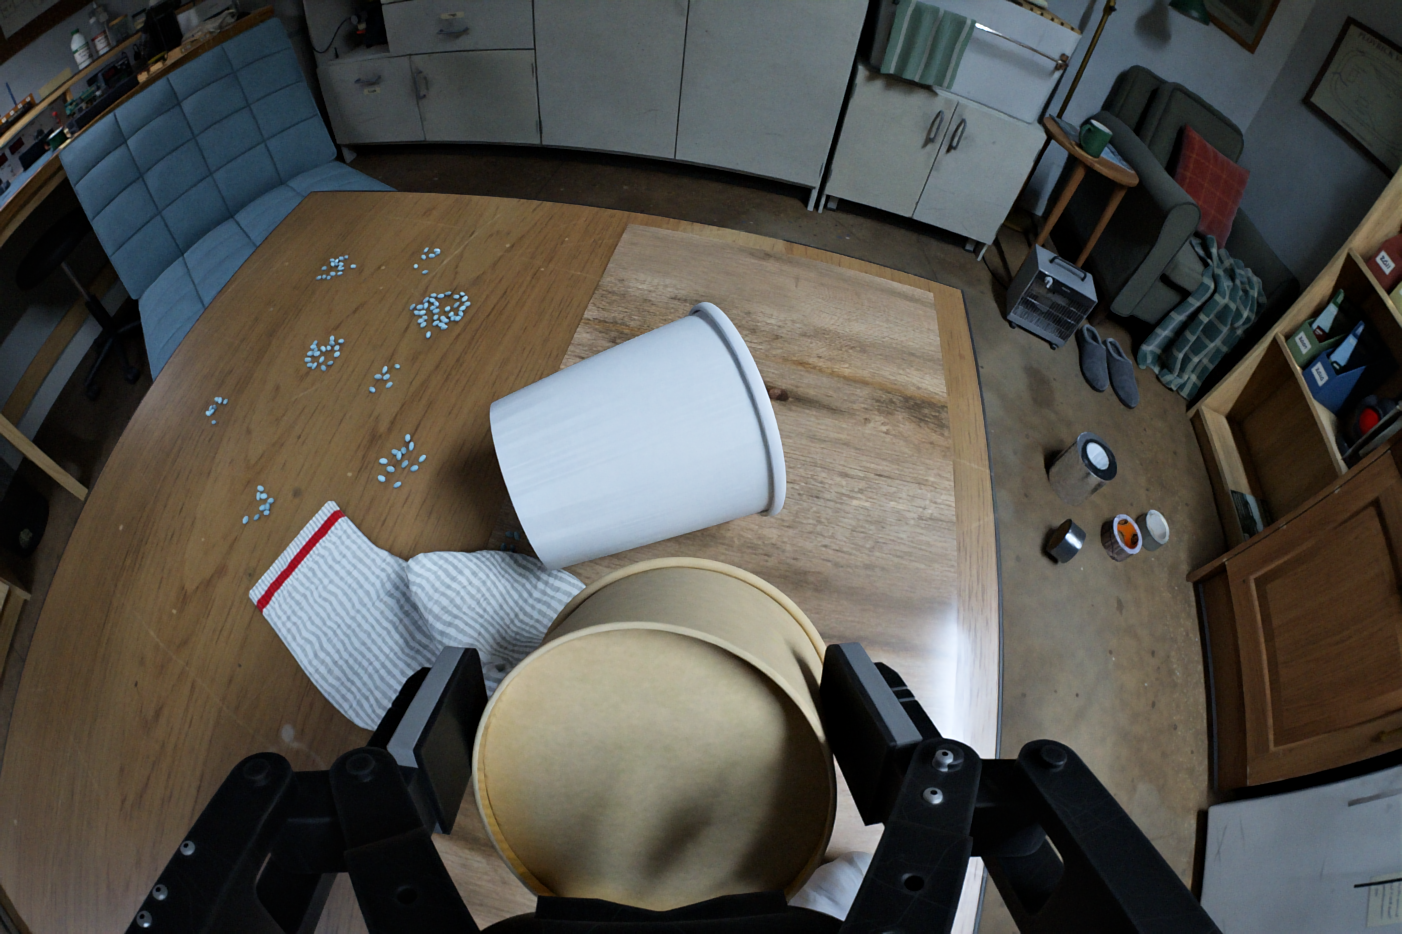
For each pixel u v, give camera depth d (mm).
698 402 195
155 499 231
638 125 1508
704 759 99
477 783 96
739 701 100
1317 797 457
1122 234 1373
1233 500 1165
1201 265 1222
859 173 1512
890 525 276
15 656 601
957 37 1031
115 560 206
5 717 505
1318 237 937
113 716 161
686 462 197
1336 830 371
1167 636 1025
